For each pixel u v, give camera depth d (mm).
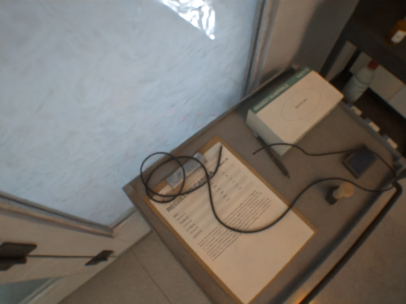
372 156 559
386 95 1571
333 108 603
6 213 400
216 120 605
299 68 666
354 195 537
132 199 543
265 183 552
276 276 474
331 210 526
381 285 1115
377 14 572
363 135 596
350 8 752
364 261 1166
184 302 1129
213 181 557
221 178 559
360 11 515
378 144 585
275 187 552
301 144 591
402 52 517
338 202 532
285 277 476
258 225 516
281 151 558
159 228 524
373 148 581
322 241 501
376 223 530
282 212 525
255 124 578
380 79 1627
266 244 500
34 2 249
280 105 558
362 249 1191
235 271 481
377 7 584
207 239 508
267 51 605
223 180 557
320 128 607
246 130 609
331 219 518
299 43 697
